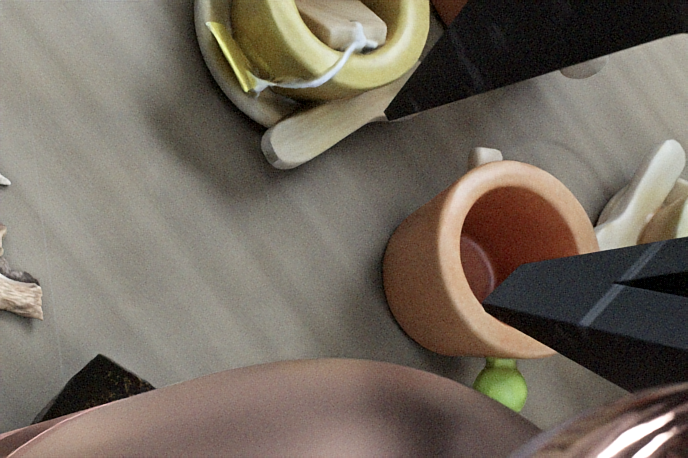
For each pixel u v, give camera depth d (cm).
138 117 35.0
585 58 13.4
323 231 37.2
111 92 34.8
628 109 44.6
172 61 35.9
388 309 37.7
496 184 35.7
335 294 36.9
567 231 36.8
